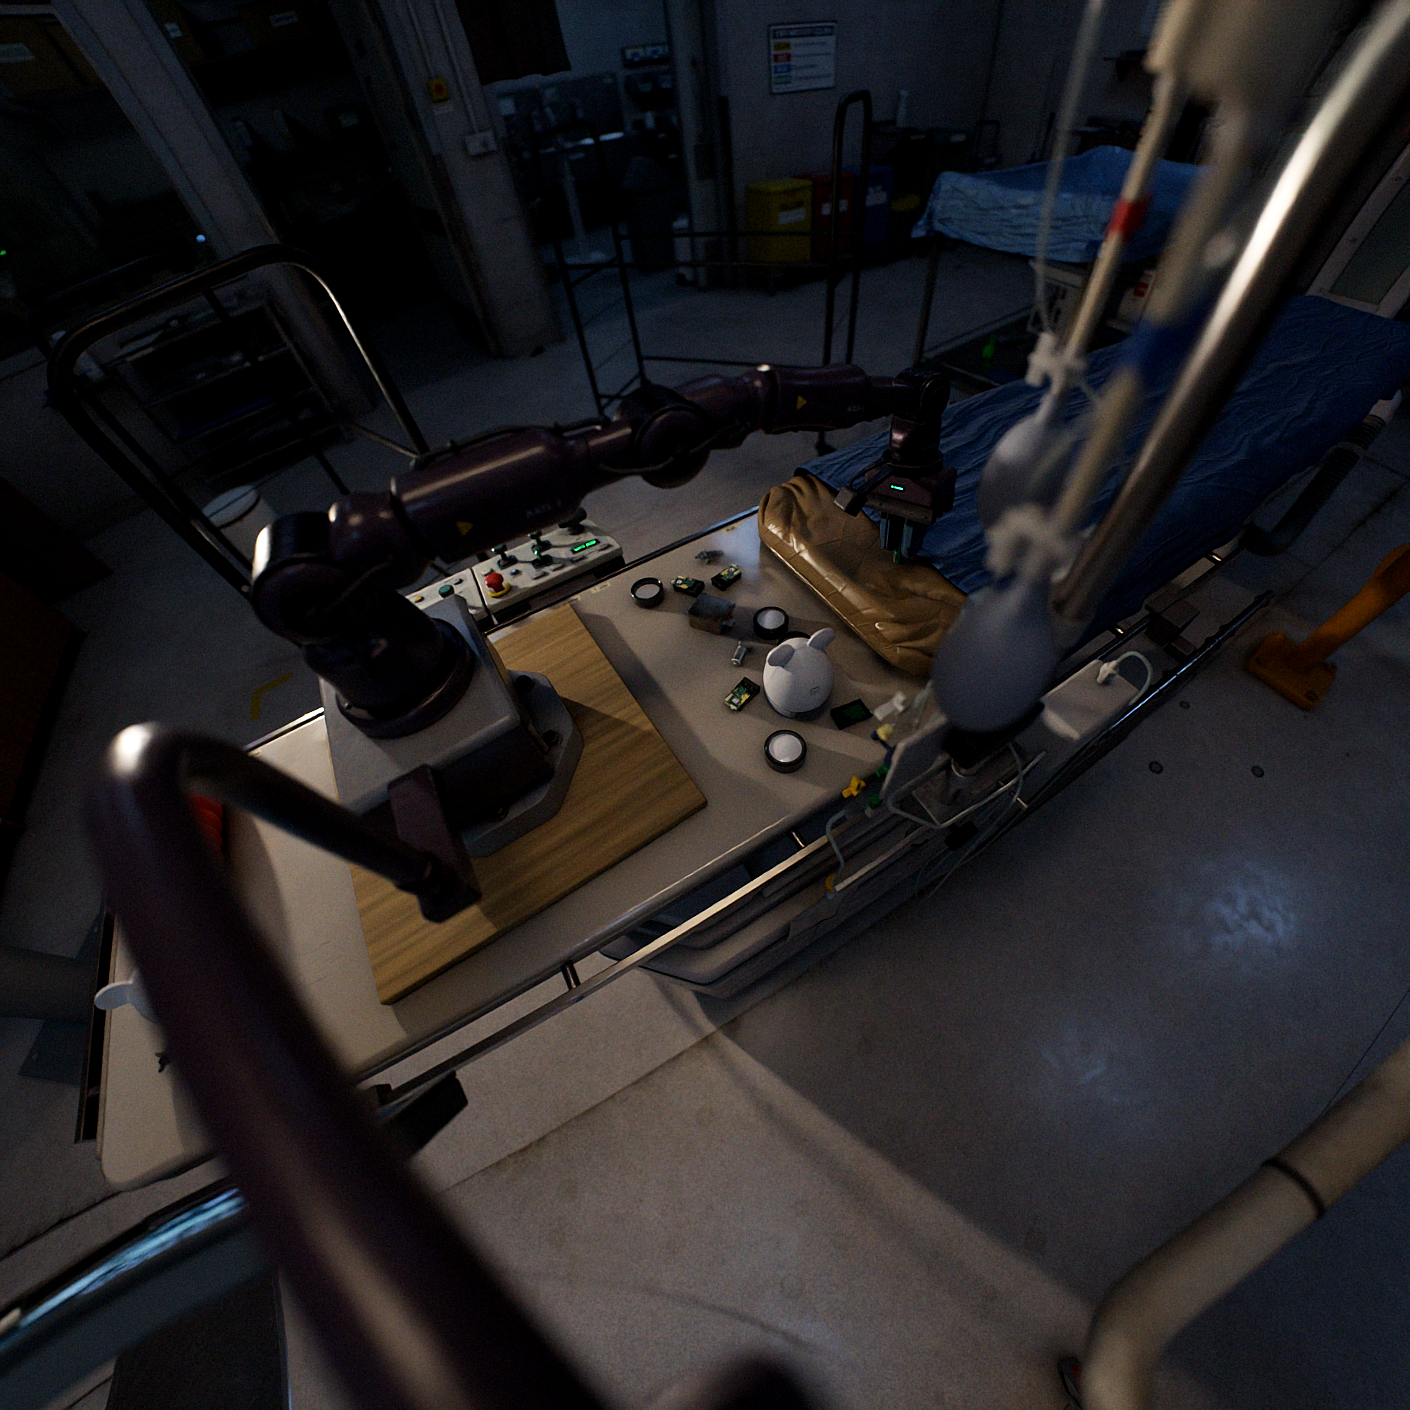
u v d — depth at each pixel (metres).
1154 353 0.110
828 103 3.300
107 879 0.103
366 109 3.800
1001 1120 0.949
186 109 1.977
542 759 0.520
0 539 2.188
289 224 3.997
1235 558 0.762
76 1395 0.789
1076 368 0.236
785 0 2.744
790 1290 0.830
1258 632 1.558
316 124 3.846
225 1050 0.081
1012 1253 0.819
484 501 0.369
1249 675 1.470
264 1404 0.762
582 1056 1.104
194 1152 0.419
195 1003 0.086
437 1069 0.470
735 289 3.968
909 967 1.141
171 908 0.099
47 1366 0.194
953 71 3.464
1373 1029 0.913
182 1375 0.790
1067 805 1.314
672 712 0.666
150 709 1.898
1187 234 0.093
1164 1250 0.247
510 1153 1.002
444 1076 0.402
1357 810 1.186
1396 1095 0.259
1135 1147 0.883
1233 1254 0.232
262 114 3.625
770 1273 0.849
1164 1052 0.969
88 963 1.170
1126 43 2.800
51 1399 0.191
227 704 1.862
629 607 0.787
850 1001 1.115
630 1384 0.764
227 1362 0.797
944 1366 0.736
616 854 0.547
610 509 2.302
